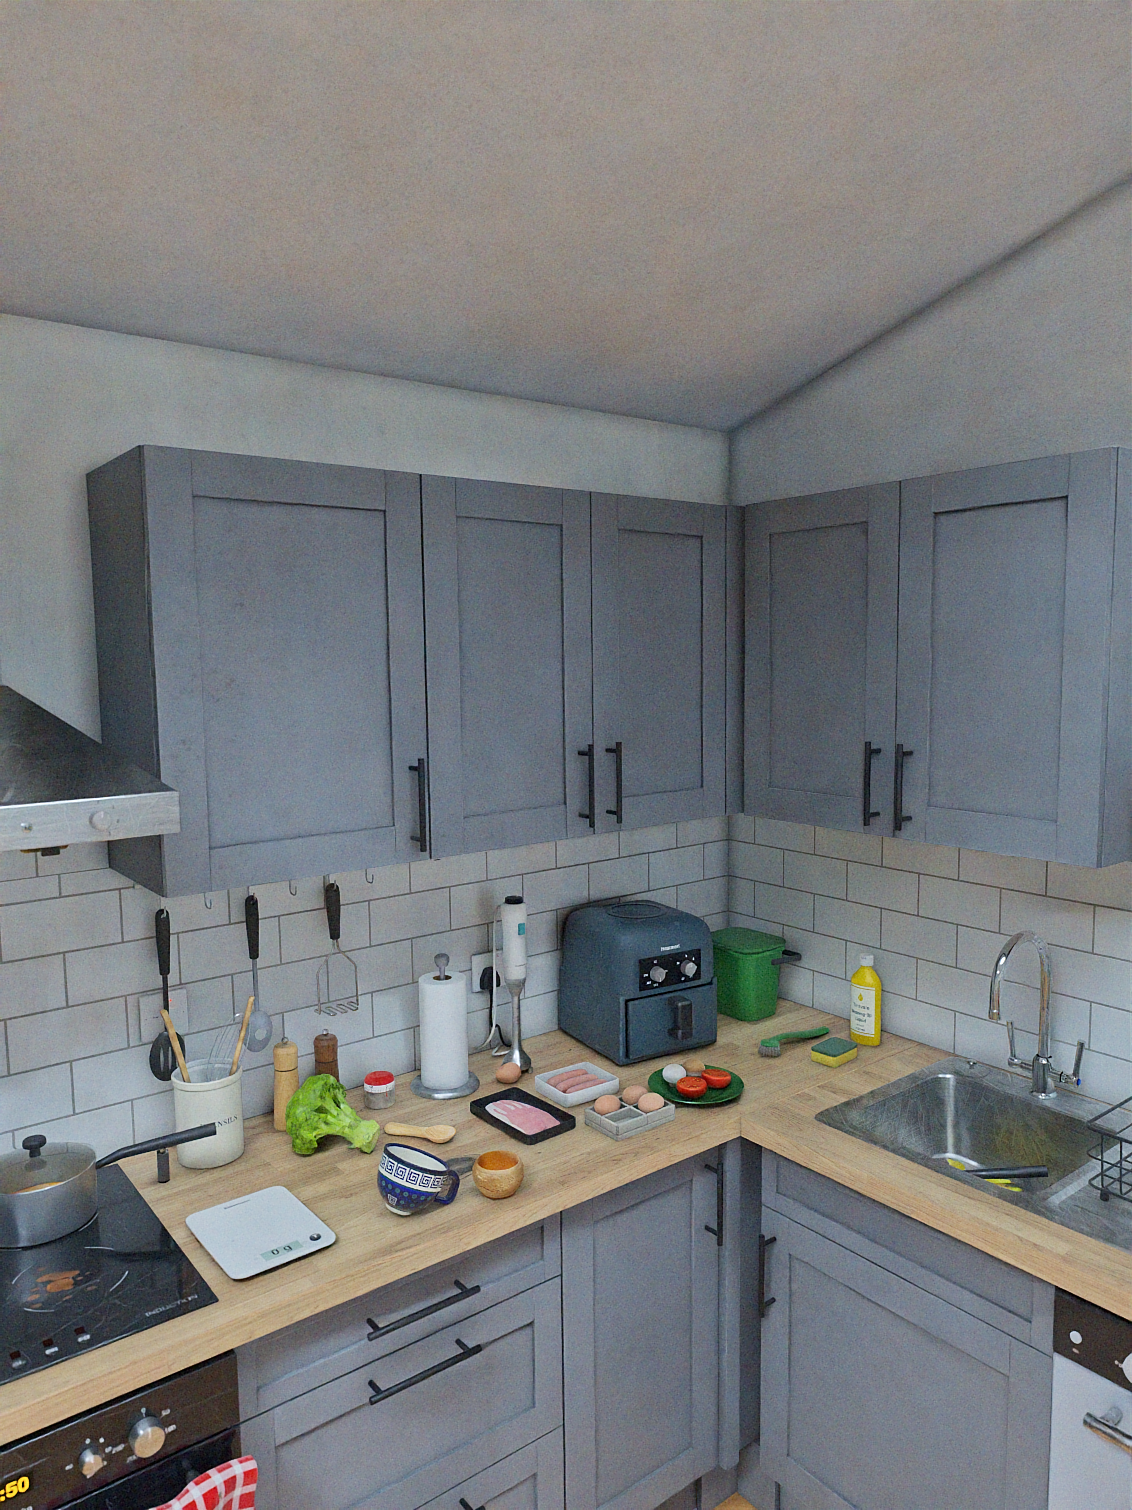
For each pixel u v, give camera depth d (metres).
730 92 1.558
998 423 2.207
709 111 1.589
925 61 1.569
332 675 1.807
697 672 2.340
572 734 2.126
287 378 2.055
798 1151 1.970
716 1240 2.126
